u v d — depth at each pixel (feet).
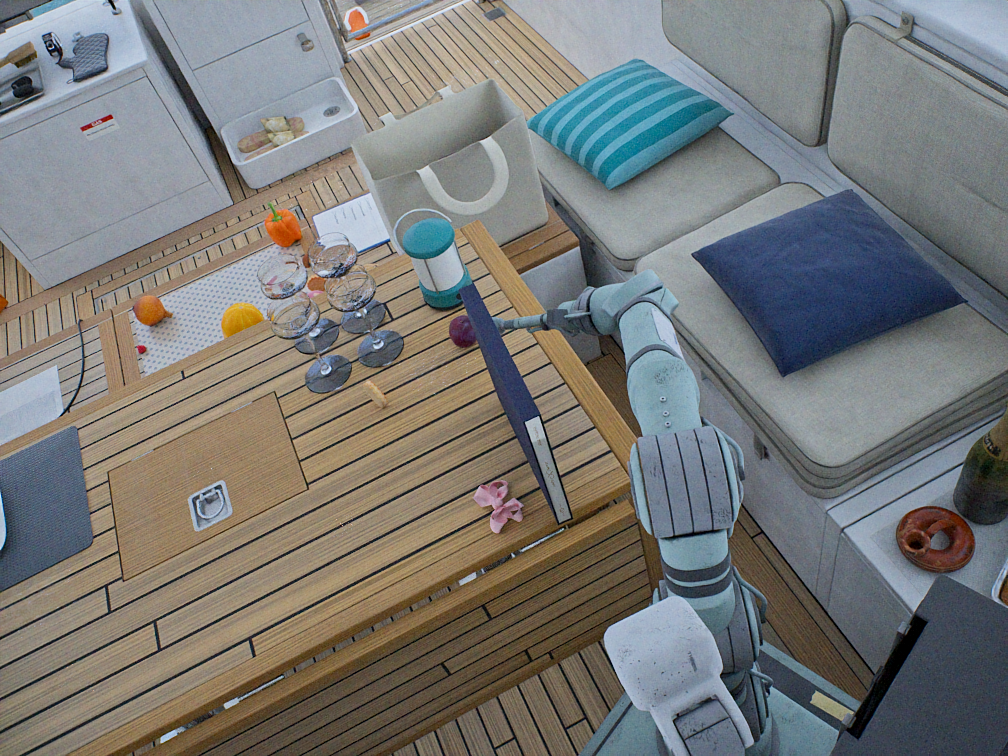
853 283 5.026
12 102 9.066
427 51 11.902
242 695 3.965
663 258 6.048
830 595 5.619
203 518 4.570
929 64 5.039
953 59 5.010
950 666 2.329
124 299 9.880
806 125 6.343
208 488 4.675
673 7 7.411
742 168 6.742
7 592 4.533
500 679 4.783
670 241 6.178
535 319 4.405
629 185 6.900
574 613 4.616
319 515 4.408
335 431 4.738
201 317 7.120
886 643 5.105
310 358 5.139
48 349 7.302
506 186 6.007
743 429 5.691
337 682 4.056
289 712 4.057
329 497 4.465
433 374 4.845
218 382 5.181
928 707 2.278
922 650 2.370
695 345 5.604
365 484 4.468
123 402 5.252
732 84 7.063
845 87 5.740
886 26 5.331
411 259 4.963
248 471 4.692
